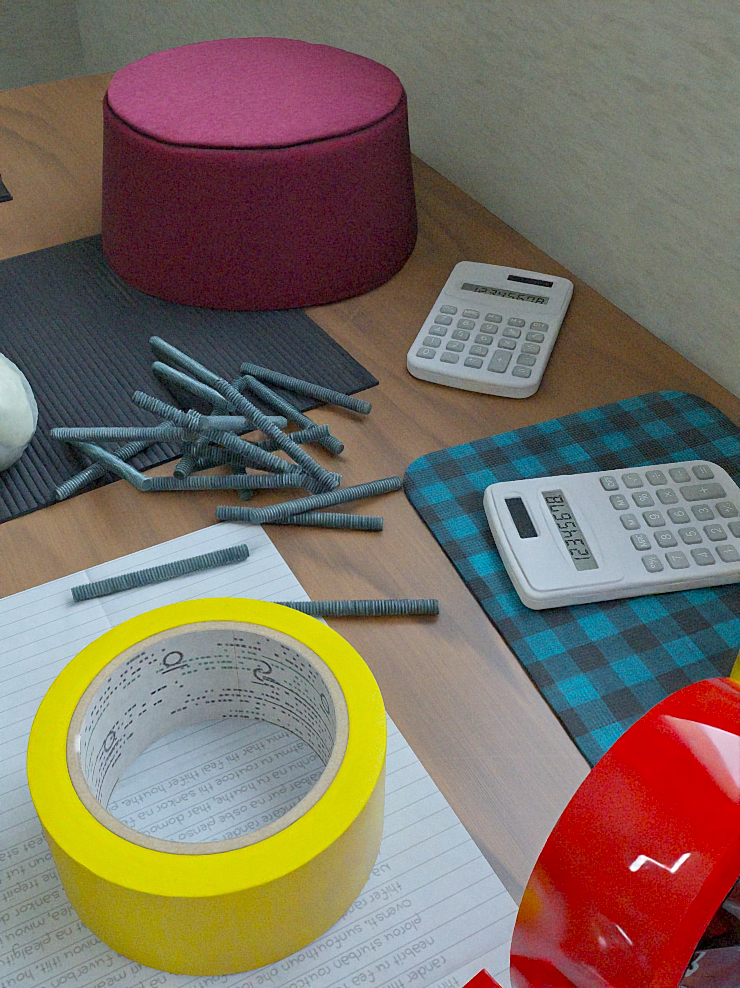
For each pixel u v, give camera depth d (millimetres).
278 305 579
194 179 543
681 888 207
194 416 460
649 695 388
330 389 526
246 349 552
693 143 521
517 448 494
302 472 464
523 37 613
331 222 563
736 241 516
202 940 296
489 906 329
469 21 655
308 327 568
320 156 543
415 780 362
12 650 403
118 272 602
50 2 1438
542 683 392
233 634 350
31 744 315
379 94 581
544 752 371
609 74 559
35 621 414
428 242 644
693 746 226
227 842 291
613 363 550
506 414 517
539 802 357
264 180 540
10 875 335
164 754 369
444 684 393
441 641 409
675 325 575
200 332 563
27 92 813
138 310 579
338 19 803
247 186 541
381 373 541
